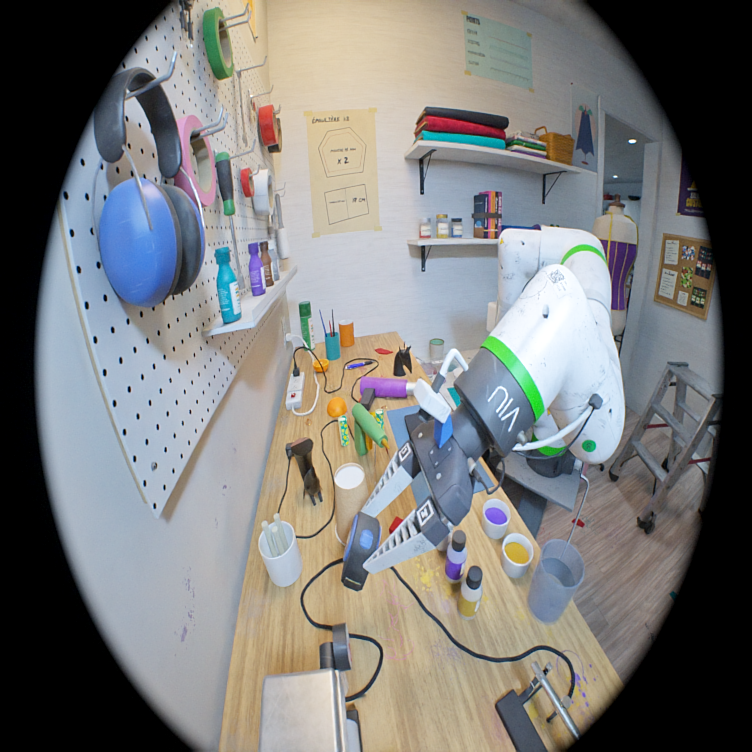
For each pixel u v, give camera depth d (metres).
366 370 1.147
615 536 1.249
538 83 1.245
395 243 1.407
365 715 0.272
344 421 0.731
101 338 0.178
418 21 1.058
